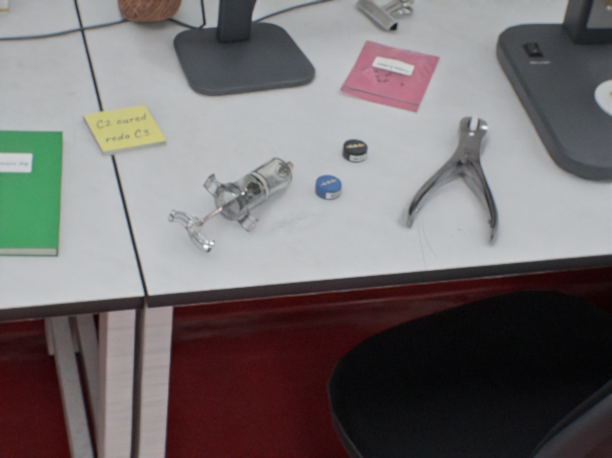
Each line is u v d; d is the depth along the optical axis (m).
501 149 1.694
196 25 1.846
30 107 1.665
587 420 1.358
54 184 1.535
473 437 1.715
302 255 1.502
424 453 1.688
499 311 1.903
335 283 1.484
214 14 1.872
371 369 1.791
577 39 1.835
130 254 1.476
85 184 1.560
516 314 1.901
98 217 1.518
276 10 1.896
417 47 1.858
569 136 1.673
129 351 1.516
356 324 2.542
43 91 1.693
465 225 1.571
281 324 2.522
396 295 2.601
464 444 1.705
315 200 1.579
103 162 1.595
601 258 1.560
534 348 1.851
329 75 1.783
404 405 1.747
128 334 1.500
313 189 1.595
